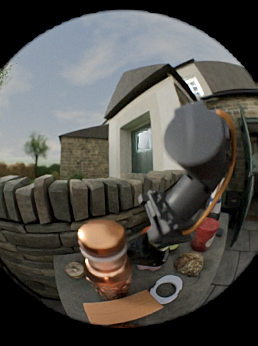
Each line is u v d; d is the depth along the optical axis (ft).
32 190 0.821
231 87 1.733
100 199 1.257
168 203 0.408
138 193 1.603
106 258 0.223
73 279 0.440
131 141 6.943
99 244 0.228
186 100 3.391
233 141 0.196
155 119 3.947
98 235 0.261
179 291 0.246
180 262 0.609
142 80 3.666
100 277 0.208
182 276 0.436
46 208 0.841
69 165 11.889
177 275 0.478
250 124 1.718
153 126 4.090
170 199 0.409
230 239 1.742
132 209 1.603
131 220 1.552
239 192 2.790
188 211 0.335
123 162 6.899
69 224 1.058
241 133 2.550
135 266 0.746
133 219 1.574
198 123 0.182
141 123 5.807
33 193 0.818
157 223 0.353
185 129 0.216
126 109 5.868
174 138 0.243
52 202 0.918
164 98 3.343
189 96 3.812
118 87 5.798
